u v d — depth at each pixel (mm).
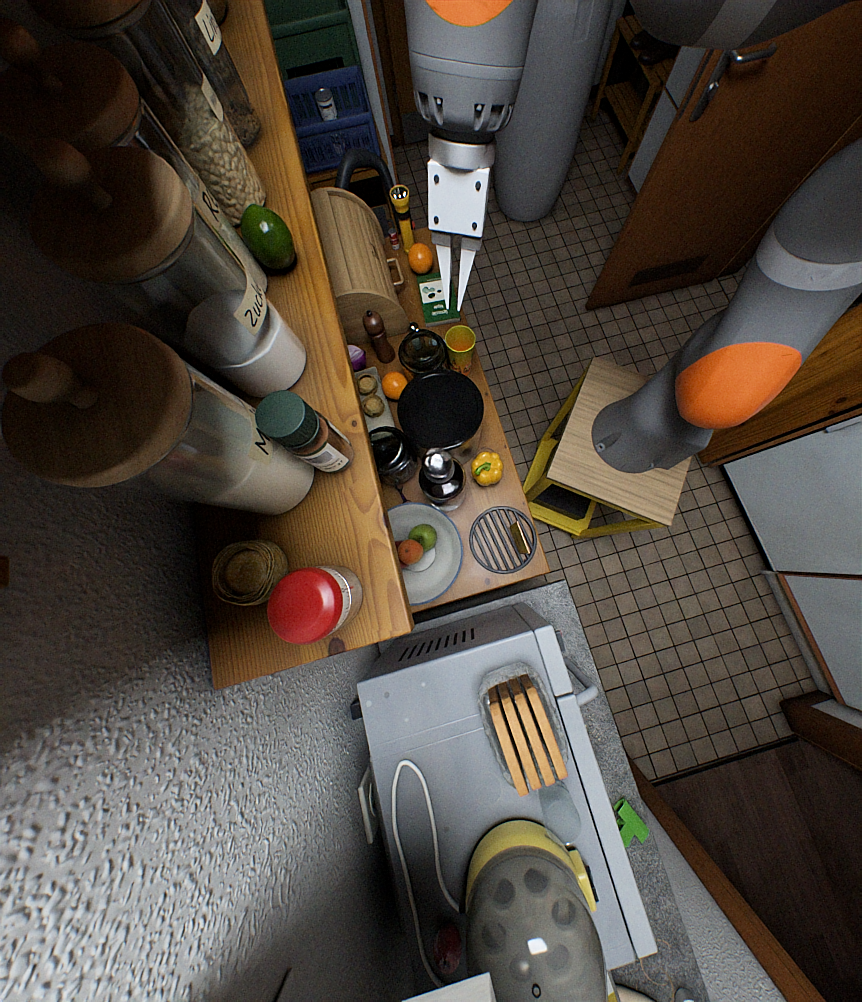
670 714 1471
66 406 161
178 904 216
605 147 2150
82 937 170
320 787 393
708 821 1386
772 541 1458
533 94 1457
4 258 221
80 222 184
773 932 1306
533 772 348
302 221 383
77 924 169
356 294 754
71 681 194
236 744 294
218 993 224
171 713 246
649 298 1911
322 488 316
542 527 1656
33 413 161
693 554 1610
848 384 1029
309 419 232
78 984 164
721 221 1508
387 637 288
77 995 163
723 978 712
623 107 2016
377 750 448
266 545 291
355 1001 350
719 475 1687
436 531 779
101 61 211
